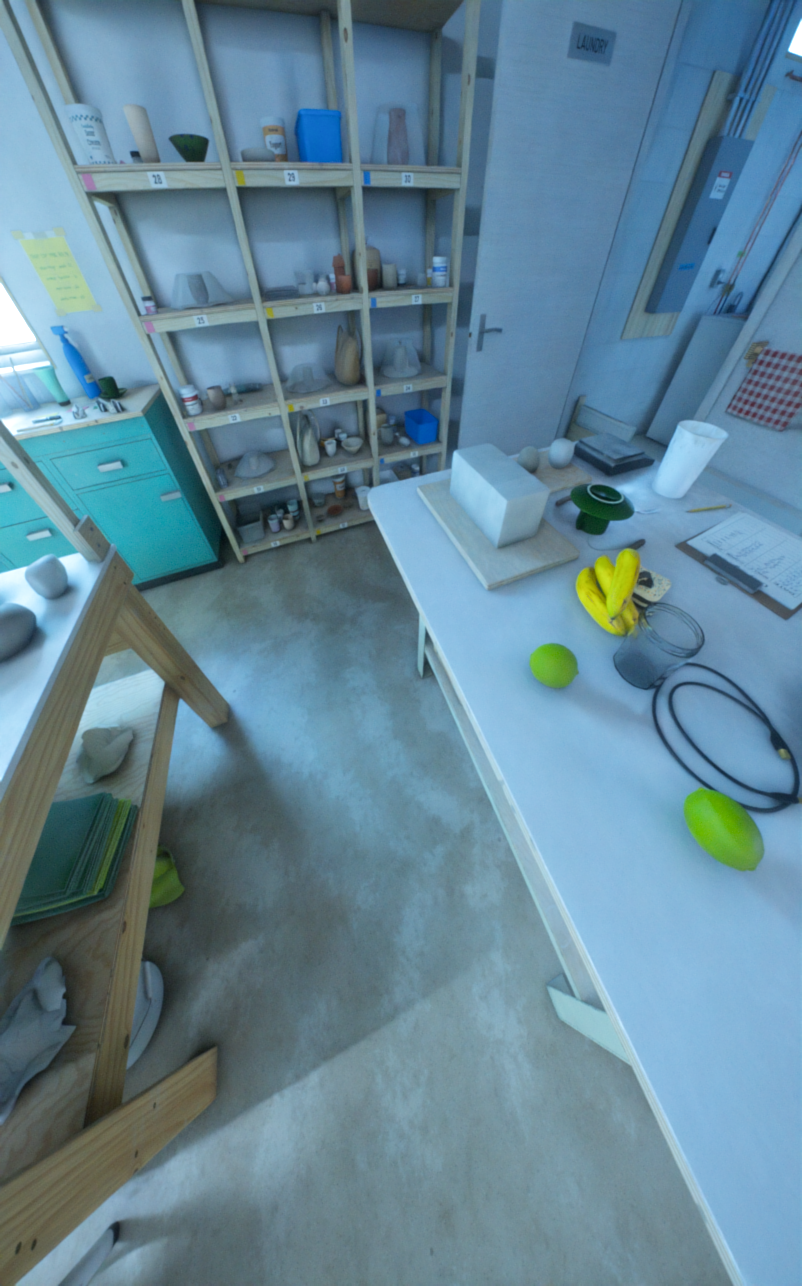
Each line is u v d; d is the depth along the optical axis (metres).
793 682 0.449
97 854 0.703
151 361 1.326
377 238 1.647
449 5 1.134
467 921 0.946
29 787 0.504
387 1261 0.606
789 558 0.622
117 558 0.874
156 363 1.337
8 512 1.400
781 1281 0.181
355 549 2.161
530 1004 0.831
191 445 1.580
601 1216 0.628
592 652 0.496
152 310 1.254
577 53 1.151
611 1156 0.674
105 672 1.573
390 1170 0.675
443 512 0.742
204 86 0.961
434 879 1.015
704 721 0.418
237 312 1.338
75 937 0.677
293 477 1.885
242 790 1.203
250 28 1.125
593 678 0.466
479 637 0.523
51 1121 0.520
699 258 2.248
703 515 0.740
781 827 0.336
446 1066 0.769
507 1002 0.835
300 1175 0.673
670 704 0.431
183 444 1.815
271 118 1.205
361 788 1.199
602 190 1.469
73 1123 0.519
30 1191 0.376
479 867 1.031
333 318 1.796
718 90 1.734
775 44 1.697
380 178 1.243
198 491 1.898
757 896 0.301
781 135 2.017
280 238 1.513
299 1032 0.812
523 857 0.842
